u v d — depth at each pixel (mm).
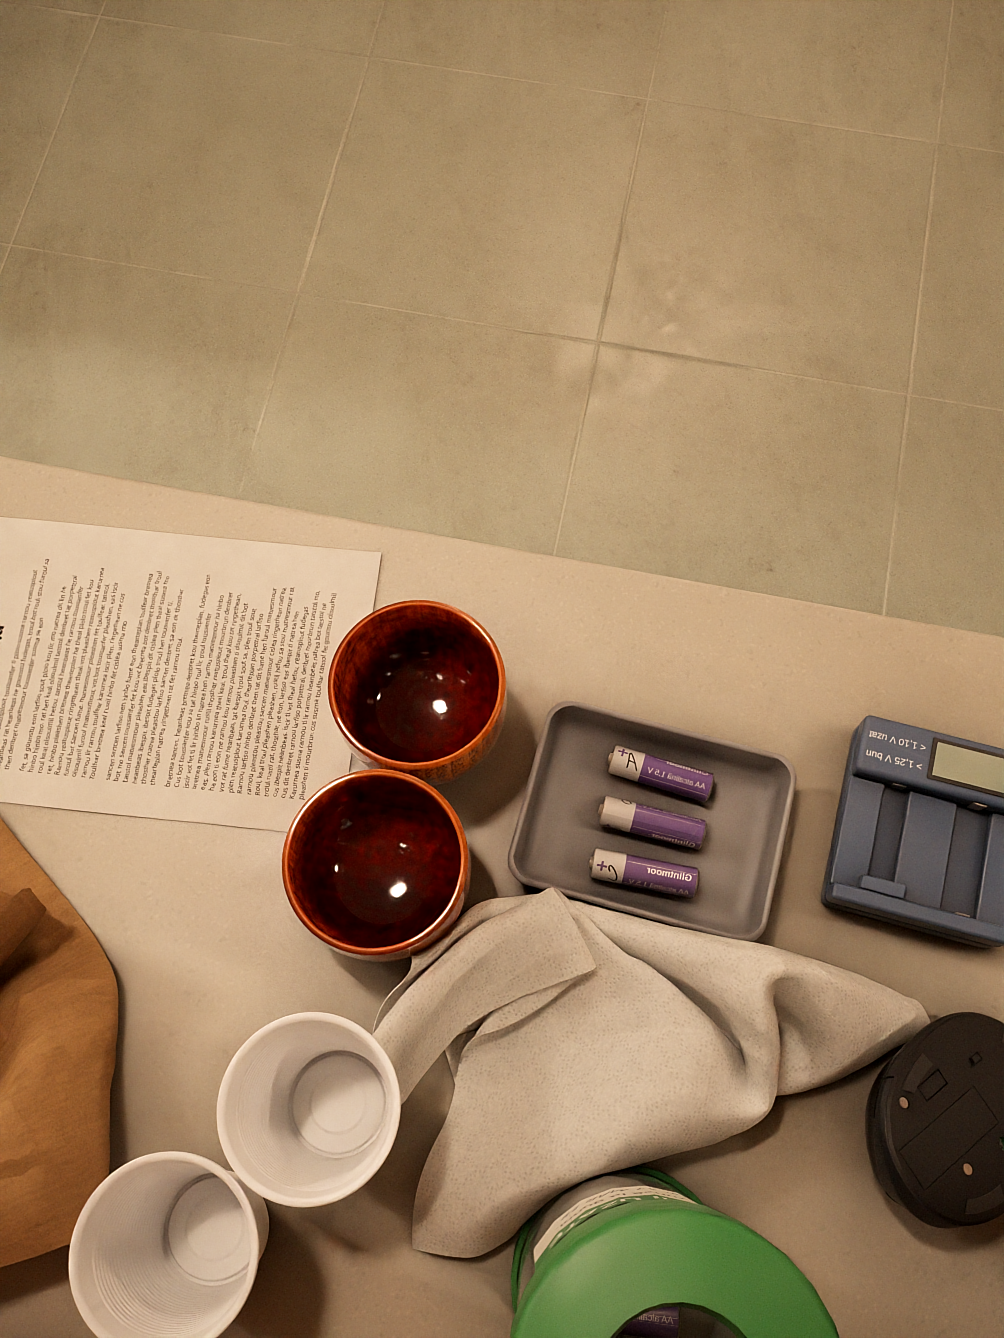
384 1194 537
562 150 1691
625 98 1718
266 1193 461
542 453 1545
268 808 591
